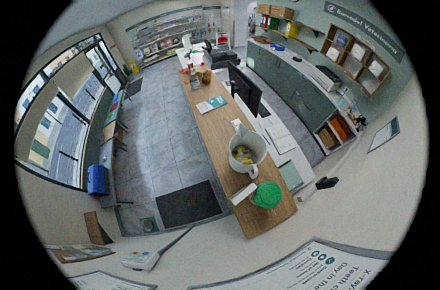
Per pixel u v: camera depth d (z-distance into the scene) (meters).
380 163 0.193
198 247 0.547
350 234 0.110
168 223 1.313
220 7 2.474
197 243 0.628
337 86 1.119
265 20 1.452
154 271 0.255
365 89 0.665
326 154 1.579
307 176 0.887
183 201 1.462
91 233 0.536
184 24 2.825
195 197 1.486
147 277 0.193
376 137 0.374
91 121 1.378
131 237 1.083
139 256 0.316
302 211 0.470
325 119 1.391
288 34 1.288
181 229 1.262
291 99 1.981
